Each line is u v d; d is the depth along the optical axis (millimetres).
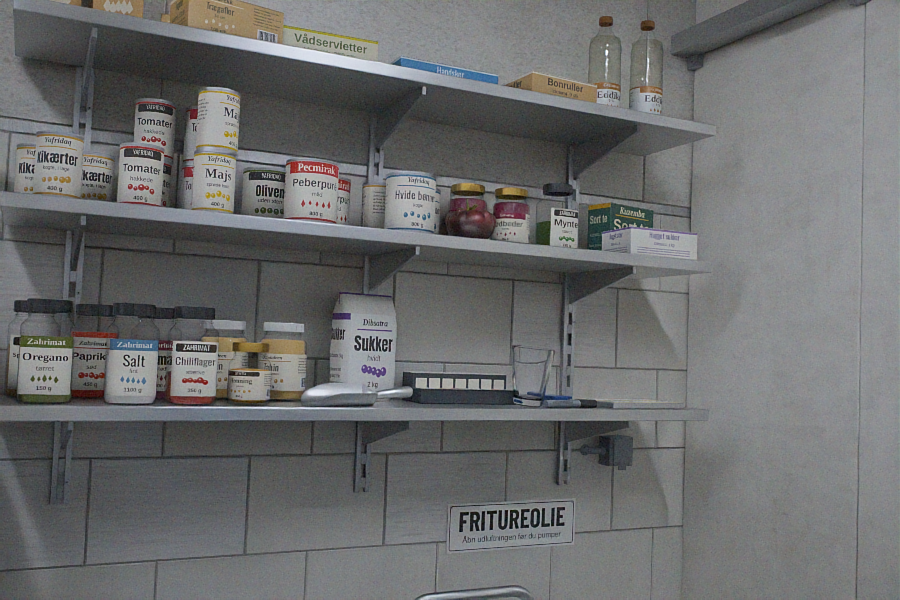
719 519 2151
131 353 1452
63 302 1431
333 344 1785
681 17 2322
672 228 2289
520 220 1925
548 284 2120
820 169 1935
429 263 1984
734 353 2138
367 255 1890
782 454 1985
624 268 1934
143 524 1704
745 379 2100
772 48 2083
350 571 1882
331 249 1797
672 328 2279
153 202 1505
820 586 1872
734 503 2109
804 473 1927
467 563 2003
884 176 1788
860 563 1787
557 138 2075
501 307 2061
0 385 1604
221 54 1558
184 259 1752
